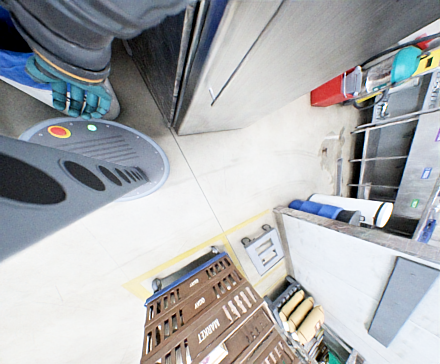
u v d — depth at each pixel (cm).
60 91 21.5
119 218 70.2
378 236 74.1
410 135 169.7
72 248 63.2
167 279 93.5
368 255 79.6
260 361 69.3
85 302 71.1
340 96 115.5
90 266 68.5
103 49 13.2
